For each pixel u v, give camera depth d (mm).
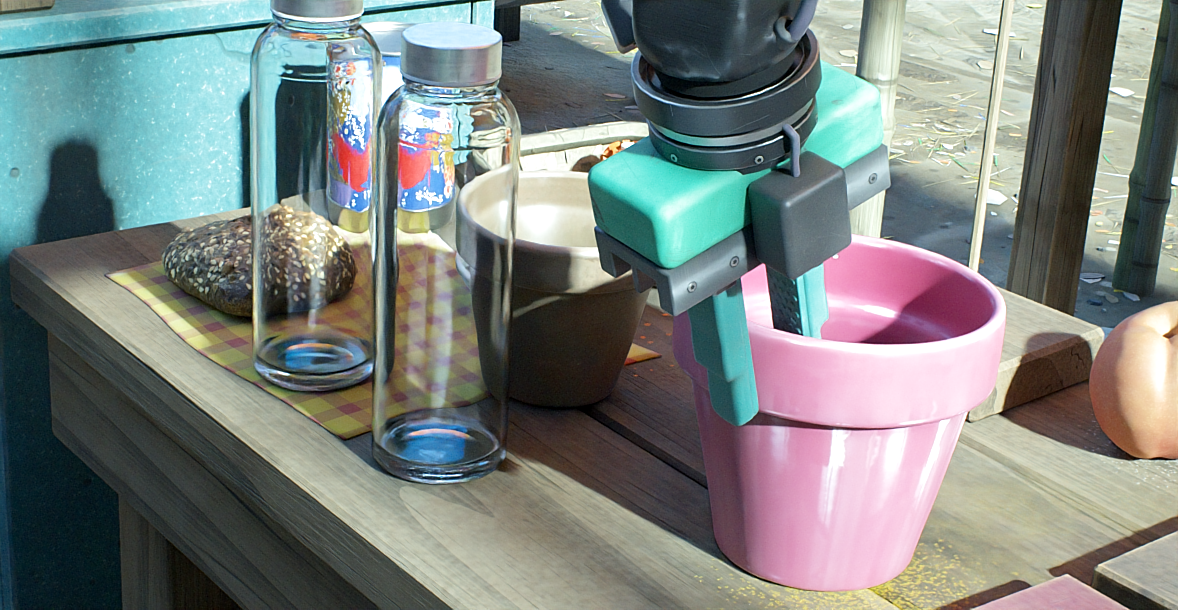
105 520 1421
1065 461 1037
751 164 748
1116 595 897
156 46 1322
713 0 718
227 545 1077
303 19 991
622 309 1031
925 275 939
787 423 854
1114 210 3798
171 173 1360
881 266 950
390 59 1231
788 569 894
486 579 894
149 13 1295
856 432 850
